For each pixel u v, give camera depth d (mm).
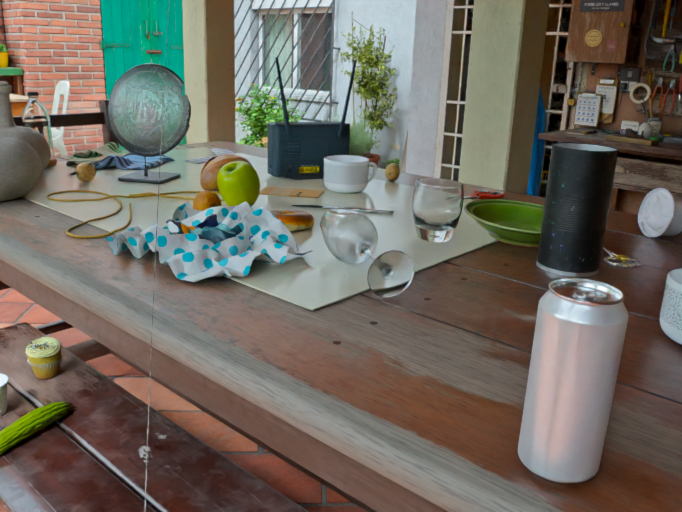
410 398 628
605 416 486
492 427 583
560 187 984
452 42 4304
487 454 542
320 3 6077
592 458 493
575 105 3853
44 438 1113
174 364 870
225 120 3306
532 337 779
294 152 1681
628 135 3180
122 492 985
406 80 5587
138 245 1027
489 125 2188
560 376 474
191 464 1062
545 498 488
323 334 765
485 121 2195
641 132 3351
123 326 822
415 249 1106
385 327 792
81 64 6475
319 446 699
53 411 1148
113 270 957
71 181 1562
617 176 3217
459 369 691
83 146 6692
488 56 2137
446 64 4347
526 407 511
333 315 822
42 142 1549
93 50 6535
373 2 5646
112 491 986
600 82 3706
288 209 1357
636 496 493
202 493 992
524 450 515
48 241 1087
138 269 965
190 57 3206
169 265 989
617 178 3219
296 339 749
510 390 650
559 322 466
